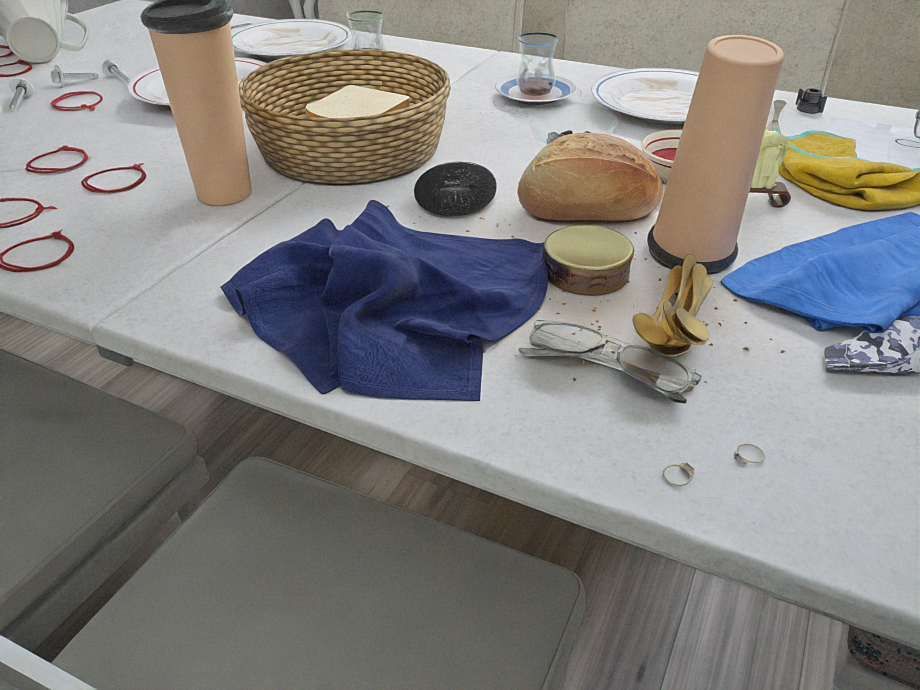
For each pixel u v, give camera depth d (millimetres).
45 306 686
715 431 552
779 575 459
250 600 777
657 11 1374
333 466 1561
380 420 563
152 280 720
